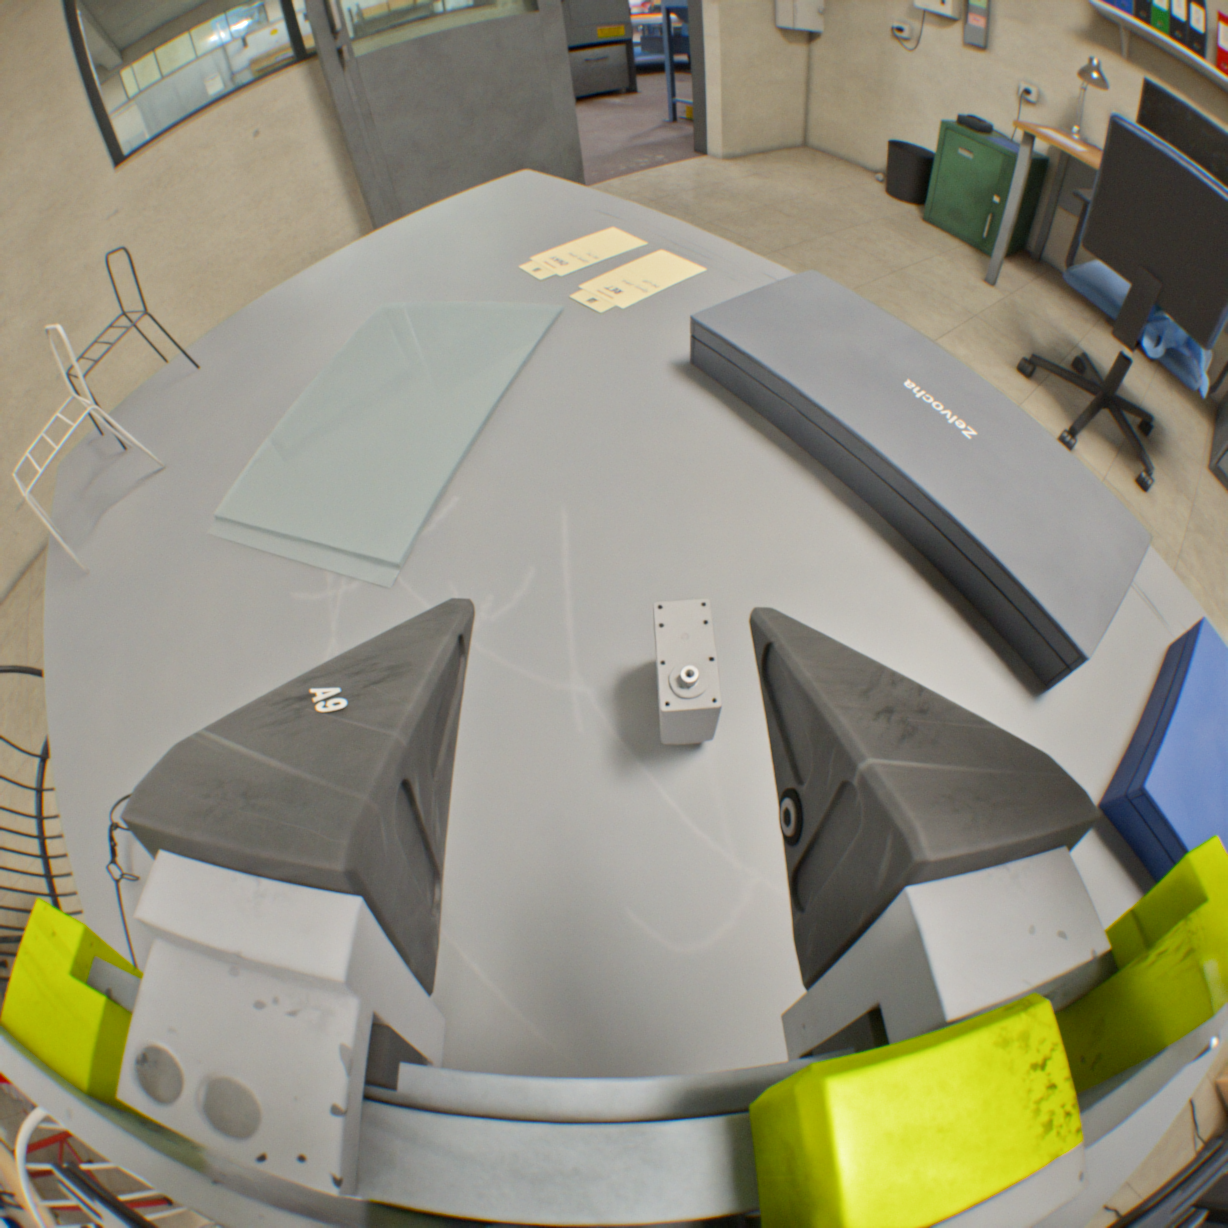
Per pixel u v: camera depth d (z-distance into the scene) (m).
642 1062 0.166
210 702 0.249
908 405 0.257
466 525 0.285
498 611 0.260
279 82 0.976
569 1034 0.173
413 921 0.053
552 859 0.207
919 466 0.237
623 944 0.189
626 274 0.389
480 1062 0.167
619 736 0.229
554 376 0.335
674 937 0.189
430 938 0.059
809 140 2.389
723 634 0.246
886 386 0.264
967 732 0.059
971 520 0.222
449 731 0.077
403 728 0.057
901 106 1.783
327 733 0.054
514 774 0.224
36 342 0.976
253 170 1.181
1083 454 1.216
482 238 0.451
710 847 0.205
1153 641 0.219
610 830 0.211
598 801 0.217
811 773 0.068
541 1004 0.179
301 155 1.254
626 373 0.331
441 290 0.407
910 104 1.734
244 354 0.409
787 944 0.183
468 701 0.240
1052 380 1.367
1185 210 0.480
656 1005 0.177
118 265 1.064
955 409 0.255
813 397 0.261
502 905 0.199
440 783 0.070
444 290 0.406
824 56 1.831
